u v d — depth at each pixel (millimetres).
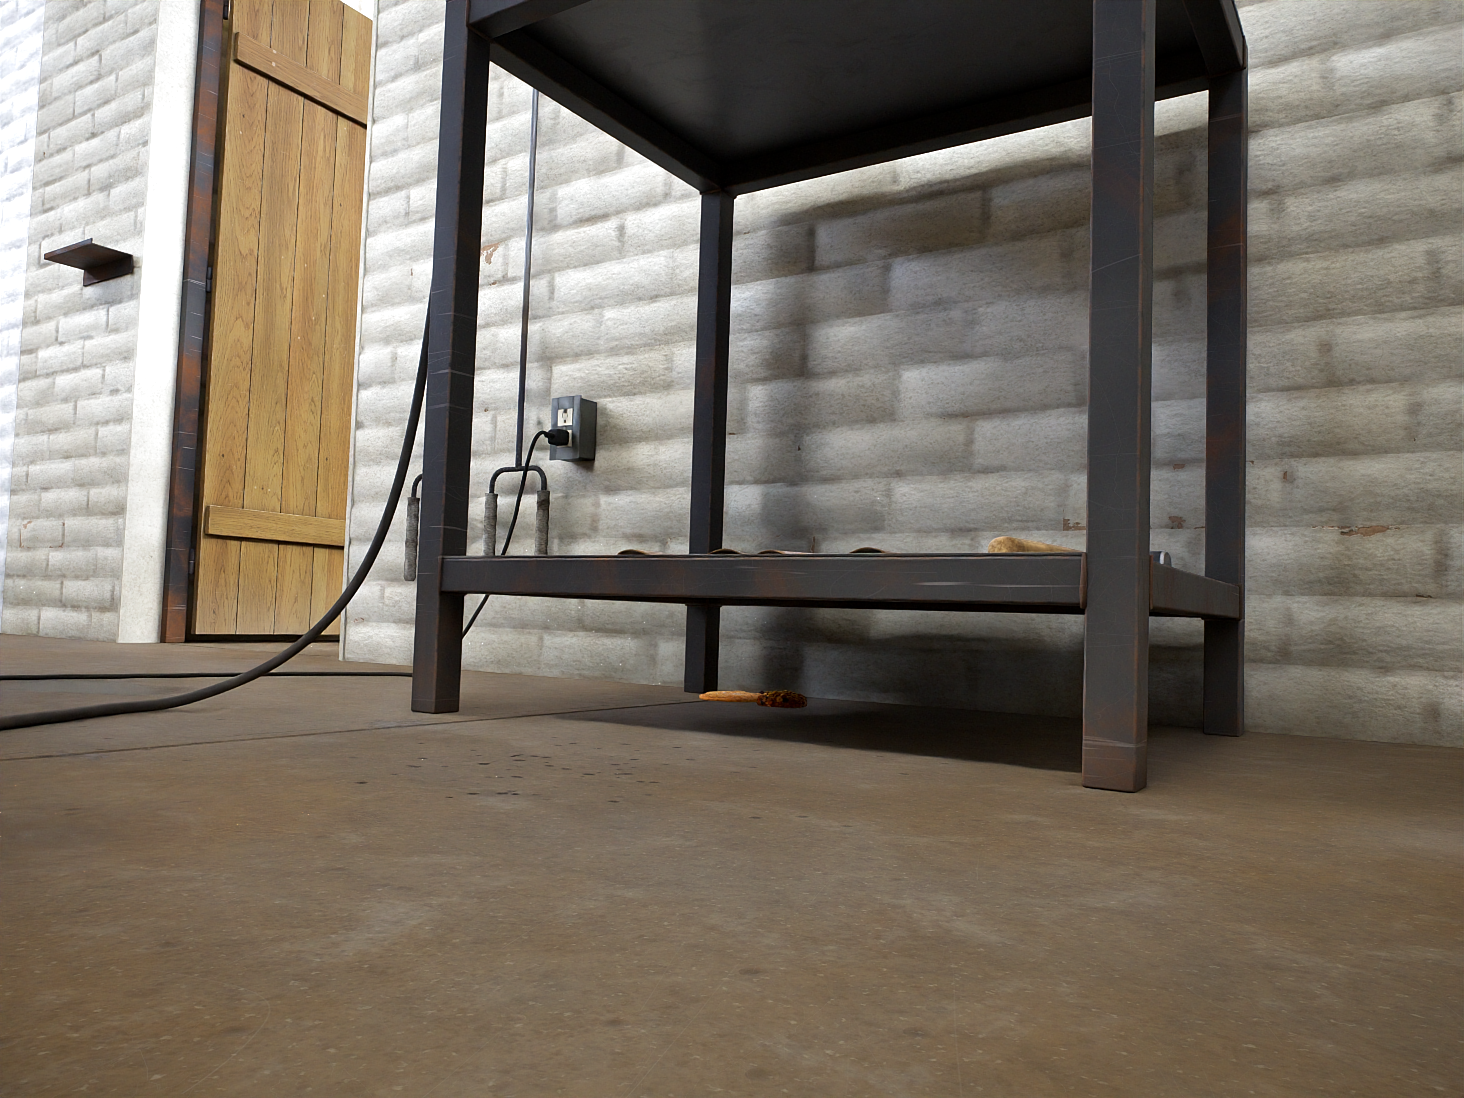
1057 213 1481
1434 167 1243
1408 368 1241
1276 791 815
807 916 430
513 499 2028
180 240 2919
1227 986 361
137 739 897
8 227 3307
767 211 1746
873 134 1545
